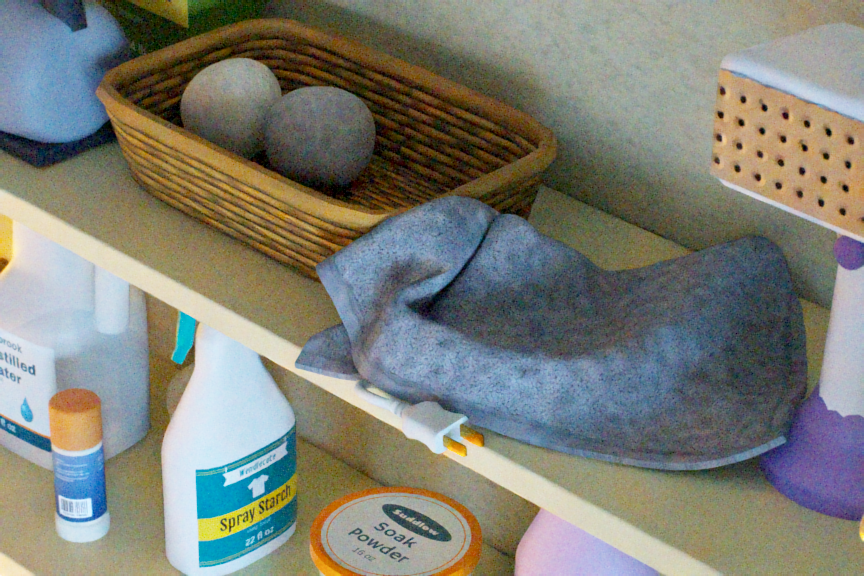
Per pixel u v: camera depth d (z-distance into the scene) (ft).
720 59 4.609
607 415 4.230
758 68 3.669
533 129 4.783
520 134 4.830
